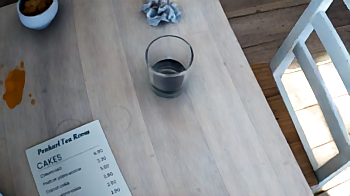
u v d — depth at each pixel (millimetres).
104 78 625
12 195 467
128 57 660
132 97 624
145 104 625
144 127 604
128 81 637
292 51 1033
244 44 1698
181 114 636
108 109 599
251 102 687
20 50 594
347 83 860
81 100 591
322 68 1754
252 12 1808
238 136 647
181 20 736
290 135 1013
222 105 668
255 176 619
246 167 622
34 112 550
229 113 664
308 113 1608
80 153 544
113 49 659
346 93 1726
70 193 506
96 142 562
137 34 690
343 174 1508
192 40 719
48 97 572
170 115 629
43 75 588
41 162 512
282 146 660
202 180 589
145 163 574
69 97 586
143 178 561
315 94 969
